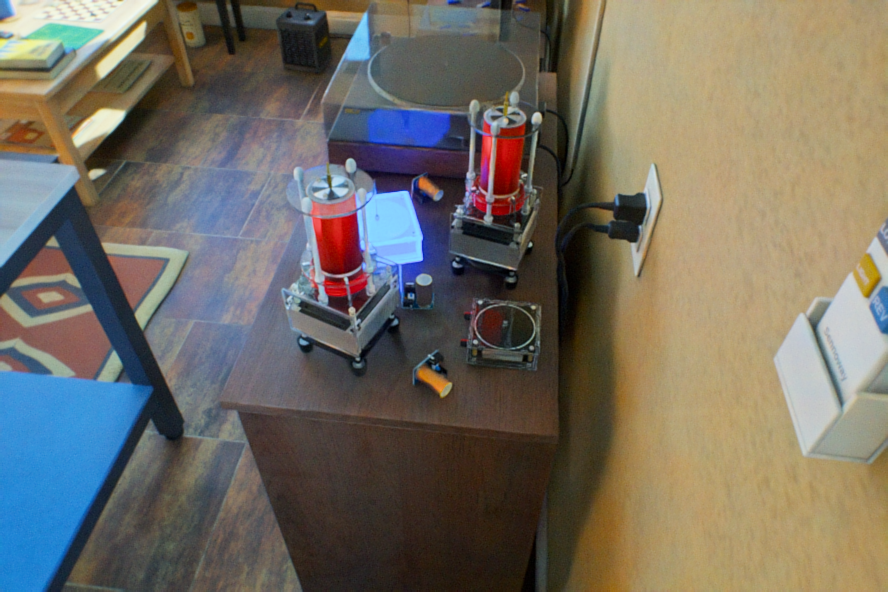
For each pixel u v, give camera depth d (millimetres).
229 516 1563
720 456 462
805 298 358
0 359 1876
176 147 2676
